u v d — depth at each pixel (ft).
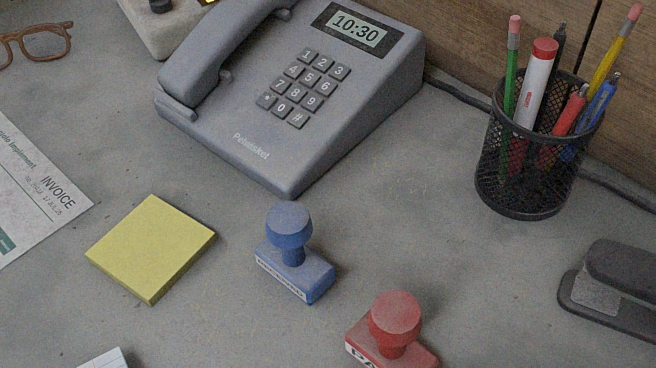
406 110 1.850
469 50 1.865
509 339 1.322
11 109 1.939
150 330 1.374
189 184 1.678
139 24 2.013
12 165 1.753
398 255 1.487
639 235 1.495
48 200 1.653
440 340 1.328
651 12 1.345
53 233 1.579
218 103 1.768
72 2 2.381
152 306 1.415
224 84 1.799
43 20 2.300
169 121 1.840
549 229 1.521
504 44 1.742
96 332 1.375
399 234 1.531
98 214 1.617
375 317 1.107
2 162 1.764
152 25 1.972
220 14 1.769
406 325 1.092
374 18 1.787
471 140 1.750
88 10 2.332
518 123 1.476
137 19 2.025
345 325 1.363
